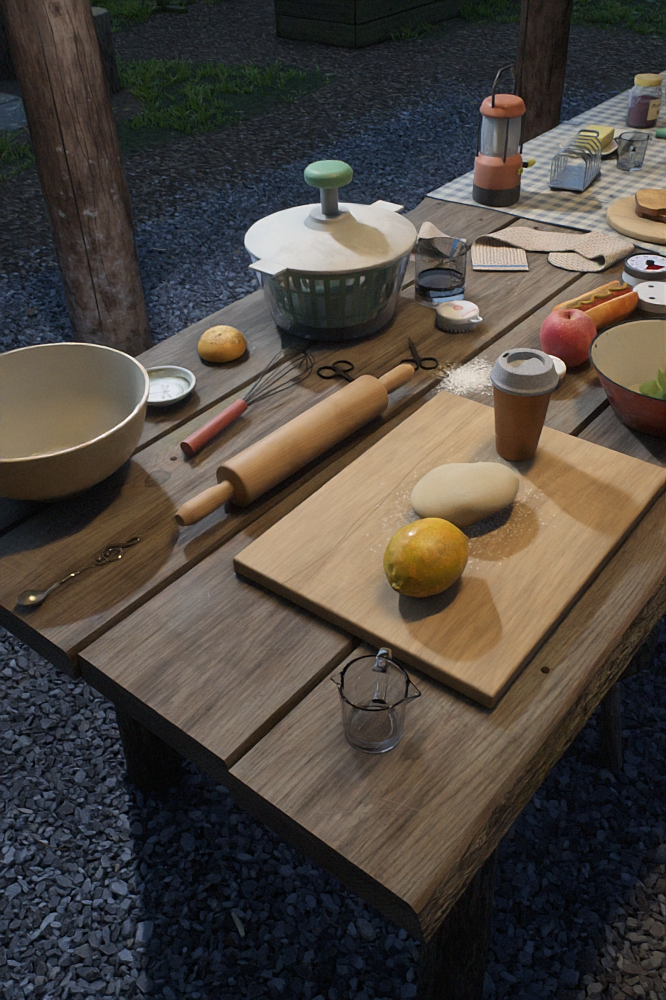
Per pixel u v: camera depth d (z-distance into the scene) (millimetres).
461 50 5944
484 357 1339
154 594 979
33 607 961
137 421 1049
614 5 6788
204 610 949
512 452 1092
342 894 1498
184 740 840
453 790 771
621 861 1513
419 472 1090
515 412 1049
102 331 2694
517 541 987
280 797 771
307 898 1479
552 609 905
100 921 1466
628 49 5824
